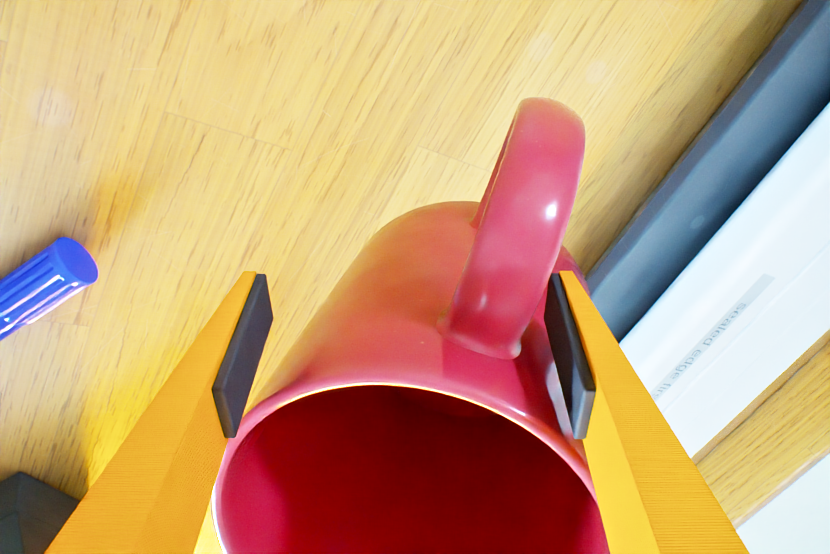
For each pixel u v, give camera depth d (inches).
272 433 5.82
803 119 10.21
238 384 4.05
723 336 11.45
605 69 9.80
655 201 10.58
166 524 3.07
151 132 7.92
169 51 7.37
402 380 4.03
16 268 8.44
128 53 7.22
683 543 2.72
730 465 21.55
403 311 4.85
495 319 4.29
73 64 7.09
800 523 20.10
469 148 9.86
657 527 2.79
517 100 9.59
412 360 4.18
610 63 9.76
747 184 10.80
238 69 7.80
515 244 4.10
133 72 7.38
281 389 4.33
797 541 20.07
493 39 8.78
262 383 11.66
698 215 10.87
